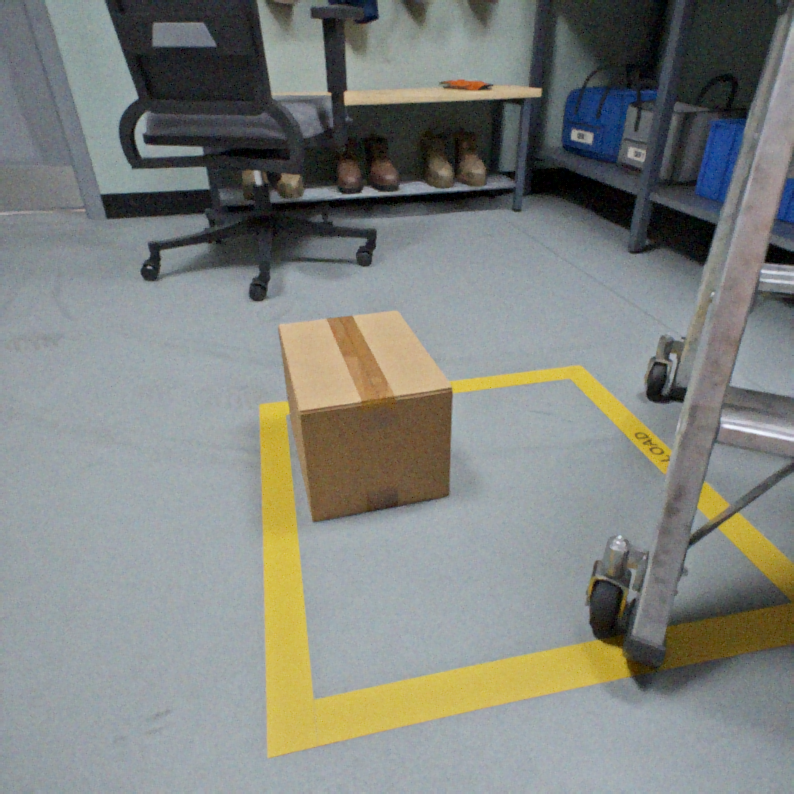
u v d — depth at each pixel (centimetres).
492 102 260.9
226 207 254.3
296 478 98.5
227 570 81.5
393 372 87.7
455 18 242.3
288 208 263.5
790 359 131.5
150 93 154.4
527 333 146.1
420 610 75.1
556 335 144.8
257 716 63.8
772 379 124.1
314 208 214.5
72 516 91.7
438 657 69.4
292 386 85.8
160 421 114.4
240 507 92.5
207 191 253.2
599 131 232.1
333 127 167.7
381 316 106.0
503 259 196.6
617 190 281.3
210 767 59.6
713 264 92.8
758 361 131.0
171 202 252.5
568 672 67.5
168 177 248.7
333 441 82.8
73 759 60.8
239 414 116.1
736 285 55.3
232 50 141.0
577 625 72.9
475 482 96.7
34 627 74.4
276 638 71.9
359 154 259.8
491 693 65.4
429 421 85.5
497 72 255.4
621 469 99.0
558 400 118.4
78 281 184.3
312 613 75.0
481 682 66.5
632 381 124.5
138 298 171.2
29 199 256.3
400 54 244.3
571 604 75.5
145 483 98.2
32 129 244.1
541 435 108.0
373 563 82.0
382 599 76.6
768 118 52.8
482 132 266.2
